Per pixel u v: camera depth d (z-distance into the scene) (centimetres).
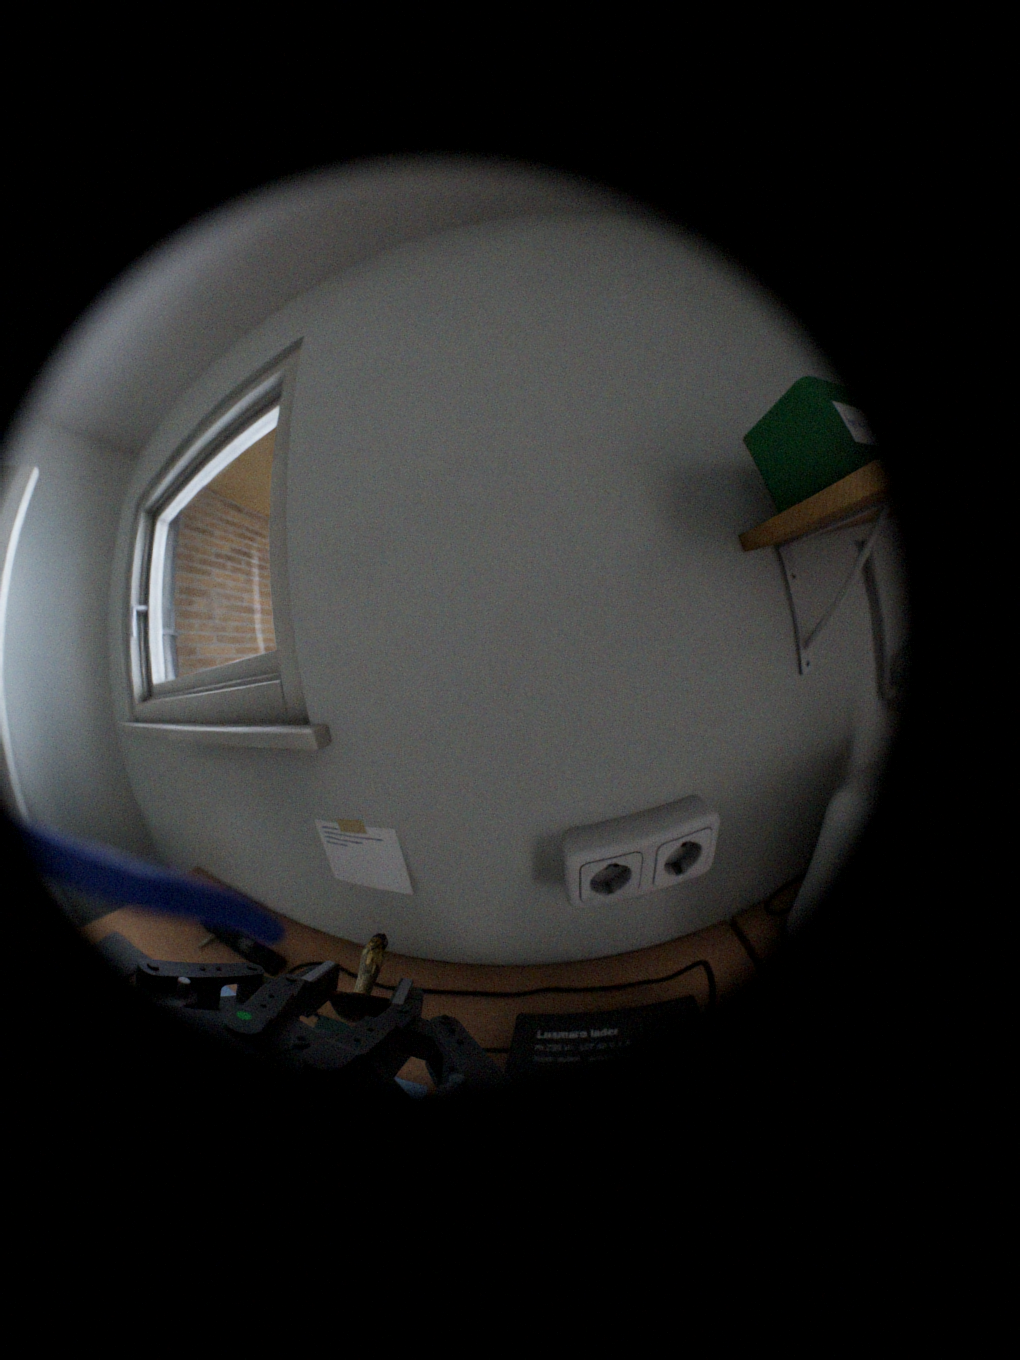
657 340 18.6
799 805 11.4
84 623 52.7
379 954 9.0
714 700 17.3
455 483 25.2
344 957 22.3
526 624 22.8
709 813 13.7
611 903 17.7
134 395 45.6
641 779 18.9
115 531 66.5
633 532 20.4
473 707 23.6
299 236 24.3
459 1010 13.4
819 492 6.7
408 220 26.8
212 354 50.8
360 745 26.5
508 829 21.9
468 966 20.4
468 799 23.2
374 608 26.8
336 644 27.8
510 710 22.7
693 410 18.0
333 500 29.2
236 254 21.9
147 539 61.4
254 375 42.3
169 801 42.0
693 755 17.5
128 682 53.9
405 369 28.1
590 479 21.6
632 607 20.3
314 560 29.3
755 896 10.9
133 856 43.3
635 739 19.4
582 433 21.9
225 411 45.5
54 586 40.6
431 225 29.1
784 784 13.0
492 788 22.6
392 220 26.1
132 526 59.2
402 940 23.8
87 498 51.3
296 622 29.6
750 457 15.9
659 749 18.7
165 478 53.8
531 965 18.6
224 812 33.9
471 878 22.4
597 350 21.2
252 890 32.5
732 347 14.6
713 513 17.9
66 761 34.7
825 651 12.4
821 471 6.4
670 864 14.8
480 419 24.9
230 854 34.0
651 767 18.7
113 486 62.8
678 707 18.5
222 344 49.2
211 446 51.6
